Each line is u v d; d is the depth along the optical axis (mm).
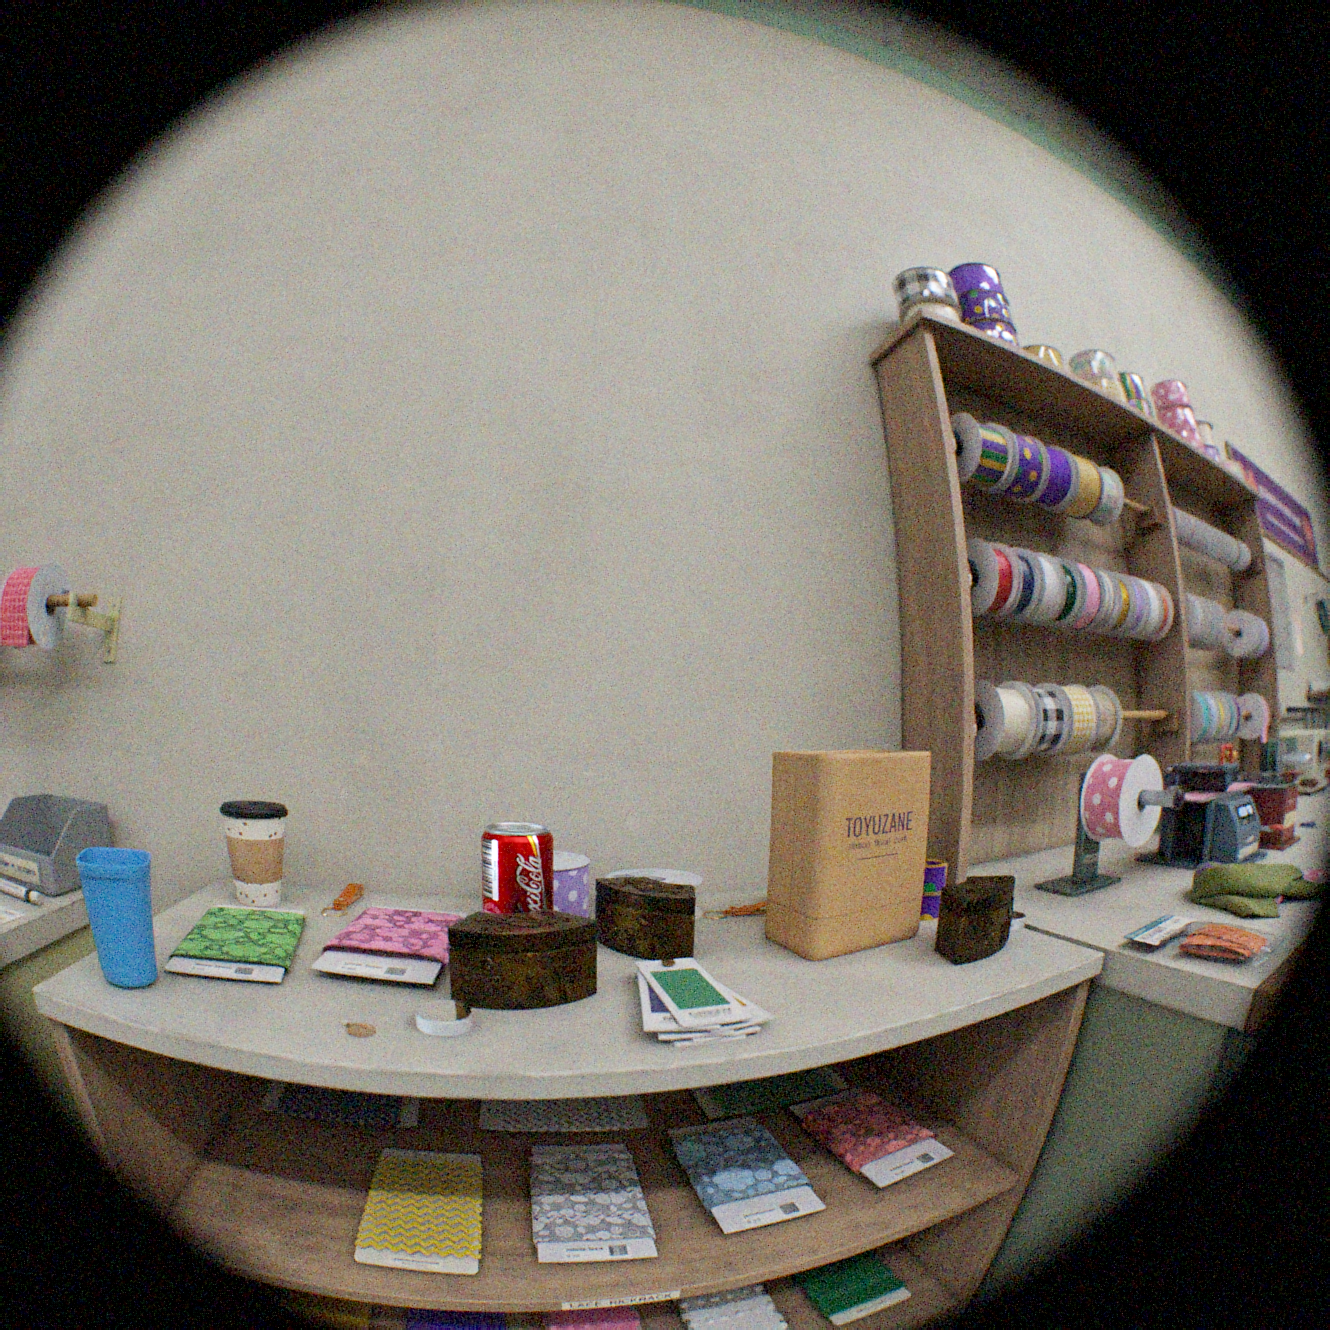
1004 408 981
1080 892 639
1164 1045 346
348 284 770
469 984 430
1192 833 671
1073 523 998
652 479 841
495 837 562
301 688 731
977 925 491
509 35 862
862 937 555
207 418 717
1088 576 825
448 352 796
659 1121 652
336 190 771
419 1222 411
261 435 735
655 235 876
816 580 880
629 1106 678
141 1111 337
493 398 805
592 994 469
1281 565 1286
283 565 735
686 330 870
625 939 572
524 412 812
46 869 482
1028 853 923
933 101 1118
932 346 790
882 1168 492
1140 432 941
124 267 680
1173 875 630
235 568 720
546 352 824
